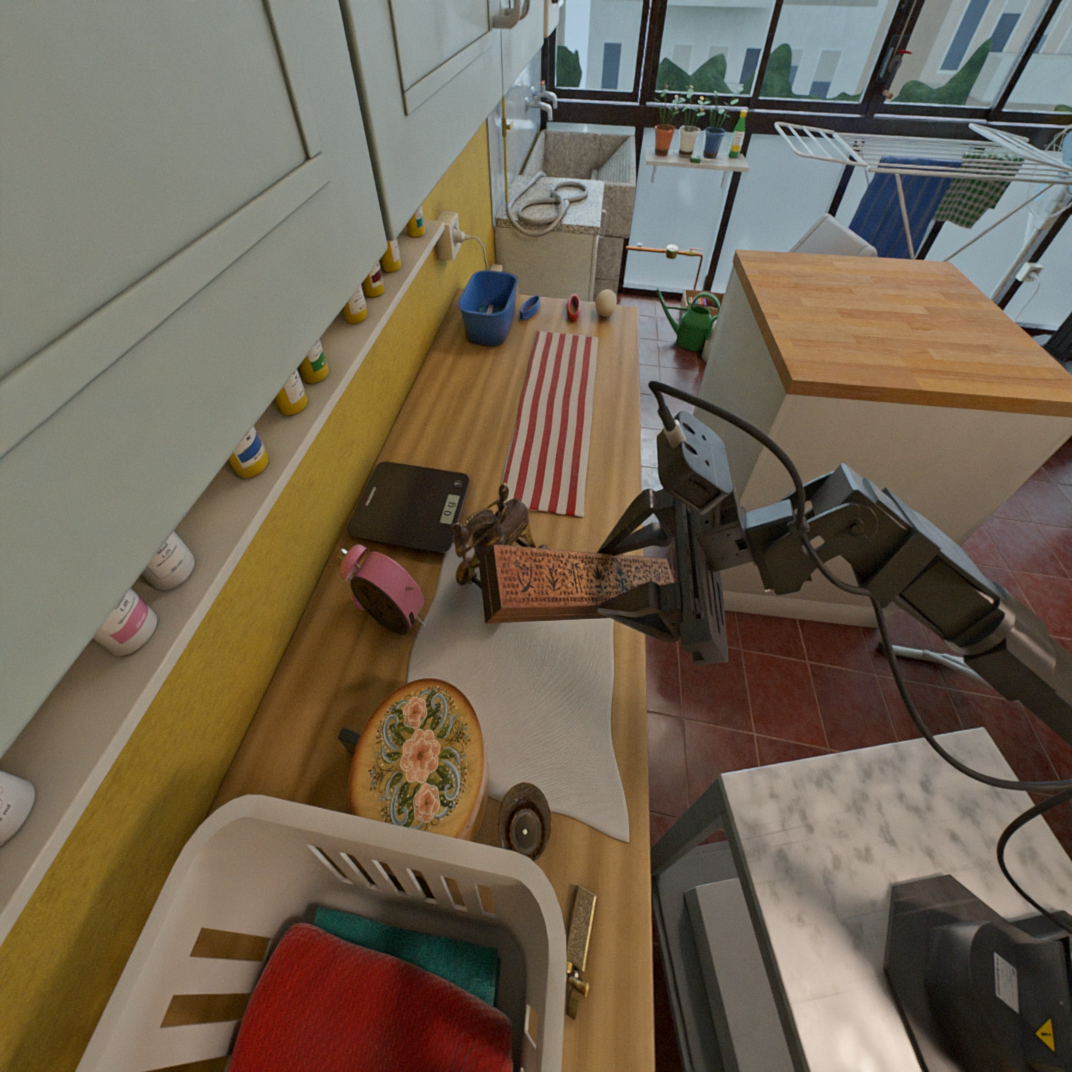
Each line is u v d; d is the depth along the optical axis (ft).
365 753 1.691
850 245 5.897
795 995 1.709
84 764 1.132
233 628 1.942
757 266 4.762
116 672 1.272
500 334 3.920
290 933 1.501
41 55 0.369
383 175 0.951
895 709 5.018
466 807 1.592
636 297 10.615
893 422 3.704
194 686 1.763
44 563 0.403
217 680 1.879
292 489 2.256
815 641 5.494
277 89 0.630
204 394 0.556
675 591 1.111
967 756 2.207
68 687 1.246
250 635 2.051
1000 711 5.010
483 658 2.285
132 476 0.476
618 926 1.674
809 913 1.852
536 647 2.322
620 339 4.074
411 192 1.096
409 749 1.698
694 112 8.353
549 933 1.119
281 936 1.563
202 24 0.508
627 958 1.622
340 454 2.676
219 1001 1.553
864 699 5.081
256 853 1.384
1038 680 0.869
